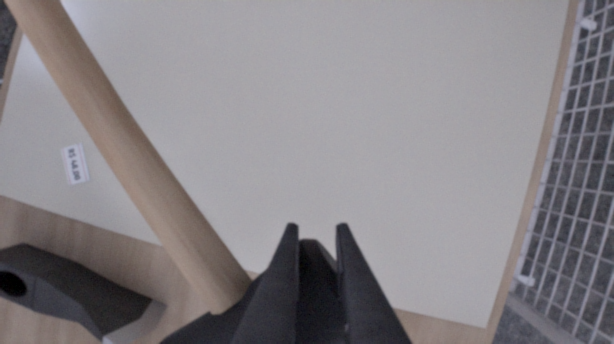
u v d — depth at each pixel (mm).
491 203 409
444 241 410
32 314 415
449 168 407
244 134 406
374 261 411
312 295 184
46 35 201
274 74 404
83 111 202
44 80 404
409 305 413
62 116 405
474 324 413
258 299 158
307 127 406
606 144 1256
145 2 401
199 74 404
